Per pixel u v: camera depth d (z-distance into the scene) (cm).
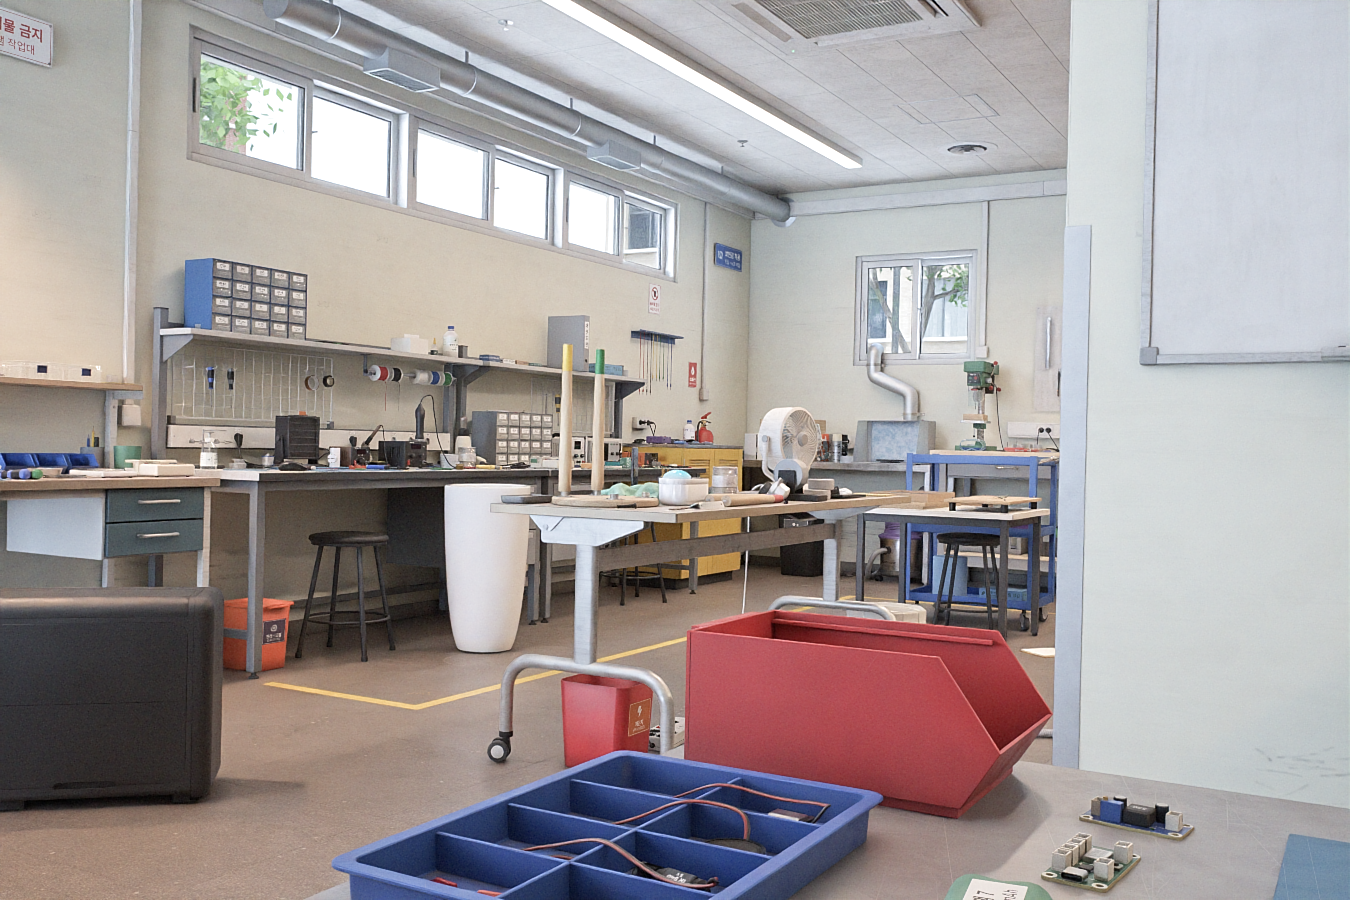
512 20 558.1
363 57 573.5
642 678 320.3
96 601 292.5
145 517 417.1
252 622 451.8
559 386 724.1
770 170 848.3
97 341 463.4
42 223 443.5
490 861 46.9
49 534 418.1
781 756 61.6
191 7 496.6
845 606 474.7
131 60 471.6
